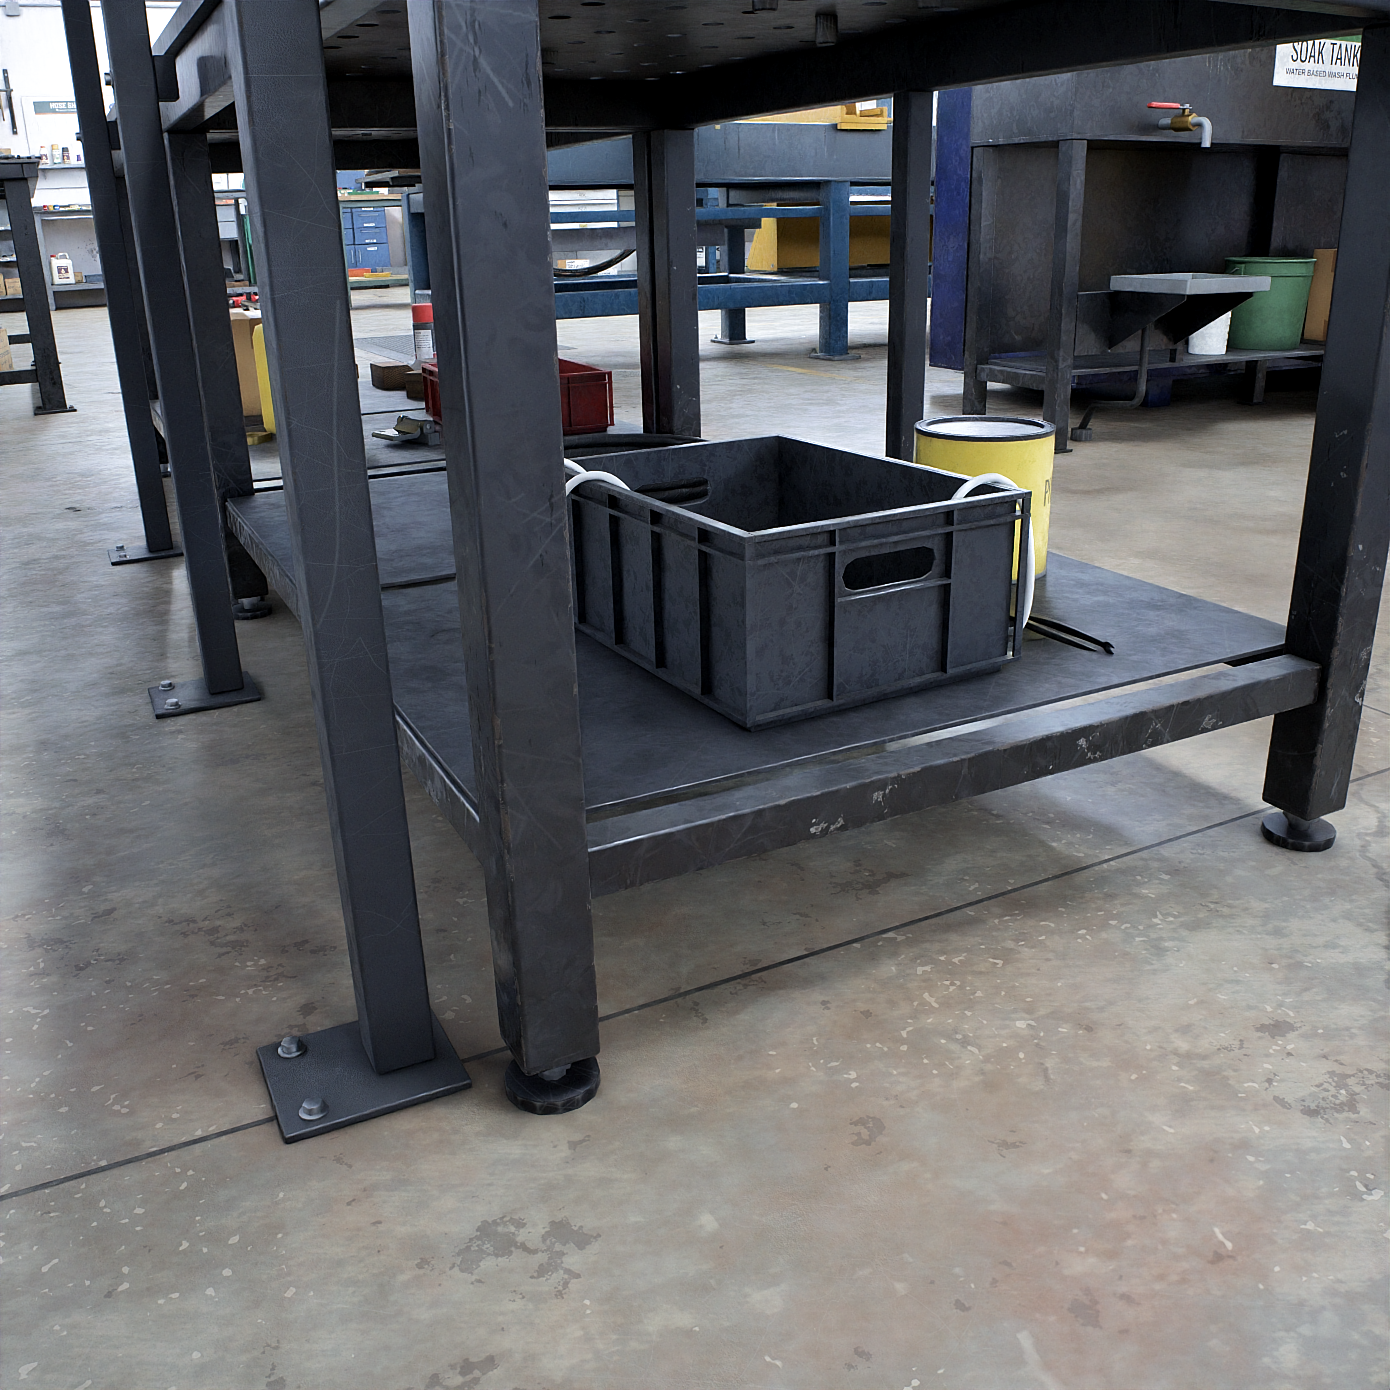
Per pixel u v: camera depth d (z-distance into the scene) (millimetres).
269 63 713
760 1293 762
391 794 889
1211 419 3858
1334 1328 720
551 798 843
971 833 1325
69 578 2402
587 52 1751
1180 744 1528
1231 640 1250
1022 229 3556
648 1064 976
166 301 1571
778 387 4753
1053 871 1244
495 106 691
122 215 3131
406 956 934
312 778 1497
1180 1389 687
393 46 1622
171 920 1195
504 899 864
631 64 1903
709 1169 866
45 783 1500
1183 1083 935
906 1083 947
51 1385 703
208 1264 791
